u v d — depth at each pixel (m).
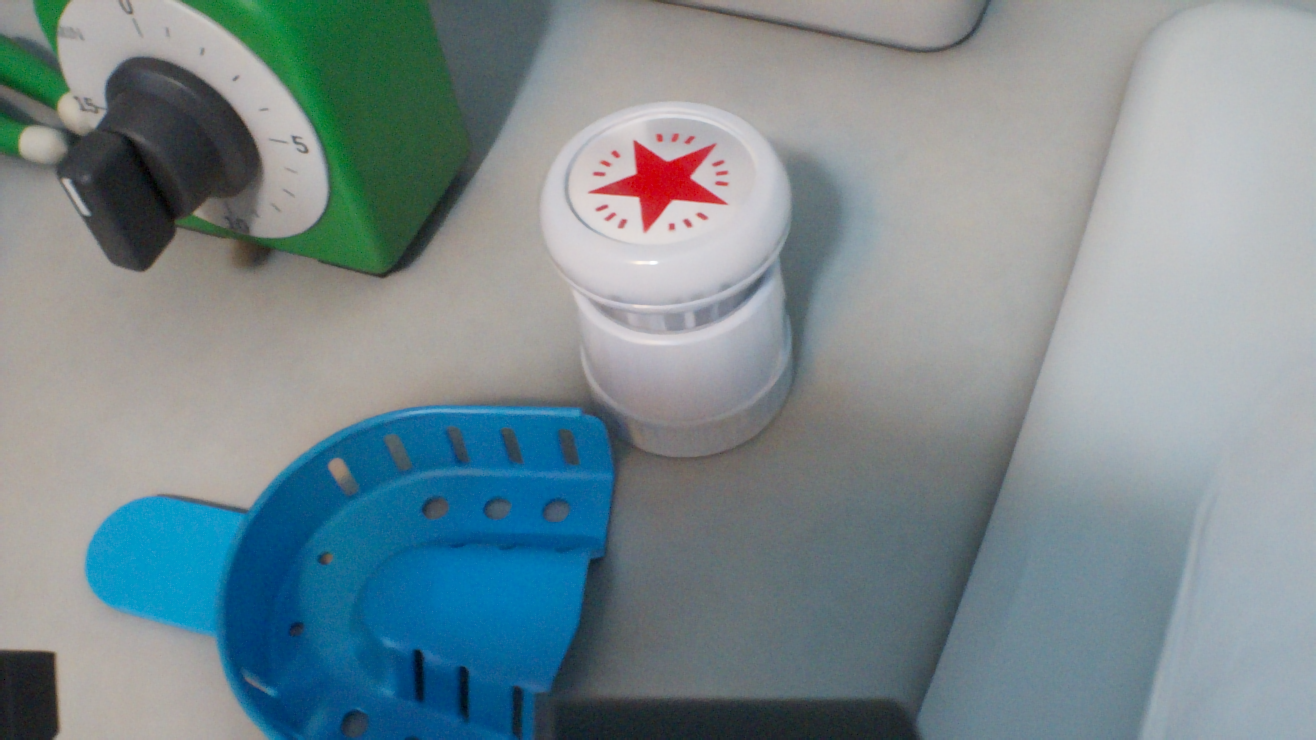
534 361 0.232
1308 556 0.243
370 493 0.215
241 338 0.244
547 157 0.267
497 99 0.281
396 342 0.239
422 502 0.213
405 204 0.240
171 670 0.199
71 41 0.216
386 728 0.187
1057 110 0.259
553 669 0.179
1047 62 0.269
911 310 0.229
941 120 0.260
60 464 0.230
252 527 0.196
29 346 0.251
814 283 0.236
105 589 0.207
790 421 0.217
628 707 0.062
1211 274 0.215
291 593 0.204
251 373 0.238
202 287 0.255
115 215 0.204
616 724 0.060
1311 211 0.222
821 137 0.261
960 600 0.192
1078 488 0.191
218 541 0.211
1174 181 0.230
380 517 0.212
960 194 0.246
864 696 0.184
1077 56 0.269
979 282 0.232
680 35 0.288
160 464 0.227
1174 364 0.204
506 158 0.268
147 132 0.205
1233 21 0.259
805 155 0.258
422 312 0.243
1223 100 0.243
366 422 0.205
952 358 0.221
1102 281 0.217
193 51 0.203
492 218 0.257
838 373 0.222
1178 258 0.218
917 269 0.235
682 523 0.207
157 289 0.256
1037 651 0.175
